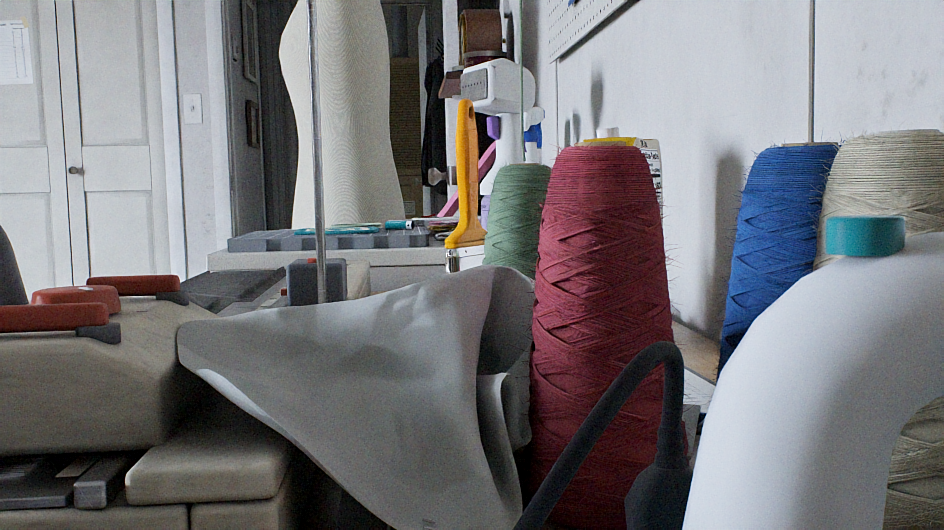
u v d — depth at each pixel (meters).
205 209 3.759
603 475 0.420
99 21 3.711
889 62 0.627
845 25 0.686
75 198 3.760
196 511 0.369
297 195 2.106
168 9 3.677
